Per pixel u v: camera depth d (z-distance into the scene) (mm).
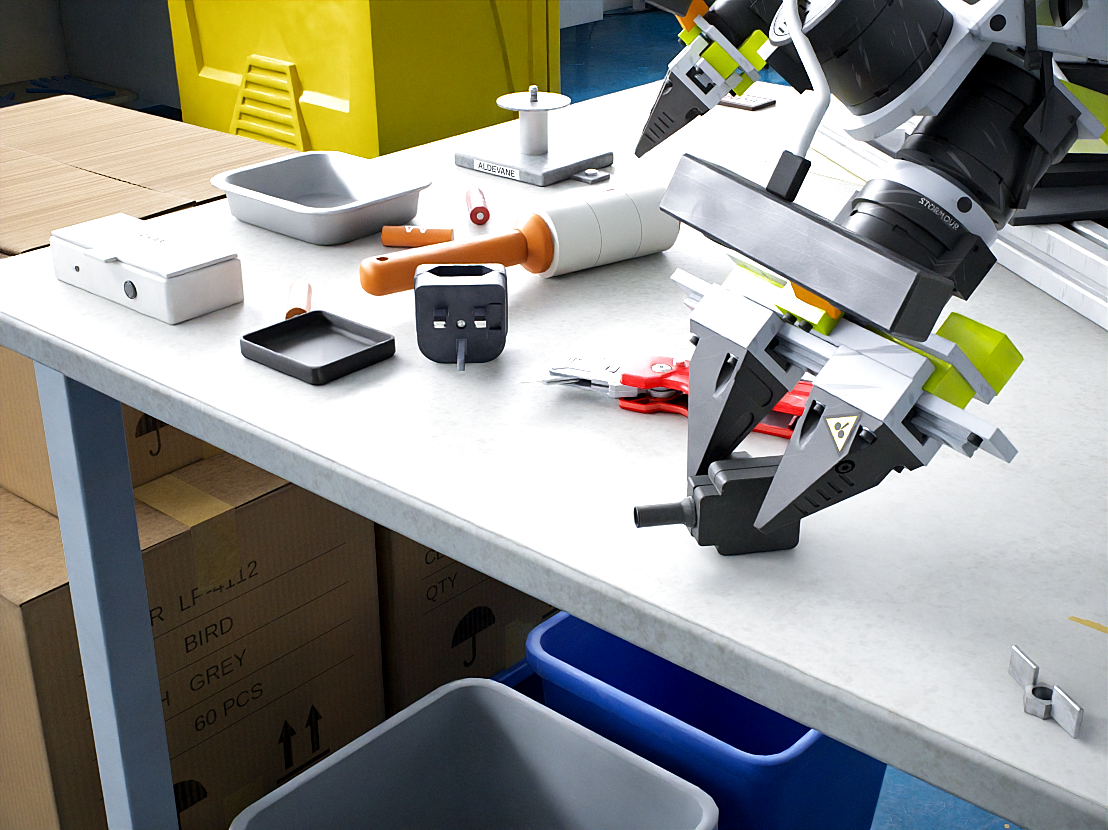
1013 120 623
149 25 4187
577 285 967
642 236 991
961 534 671
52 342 890
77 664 1253
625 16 6389
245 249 1033
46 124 1593
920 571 642
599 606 639
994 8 589
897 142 1113
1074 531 674
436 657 1625
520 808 1357
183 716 1362
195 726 1377
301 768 1507
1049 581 635
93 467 1015
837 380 609
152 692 1112
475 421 780
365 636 1525
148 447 1369
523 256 959
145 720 1115
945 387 592
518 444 755
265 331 868
